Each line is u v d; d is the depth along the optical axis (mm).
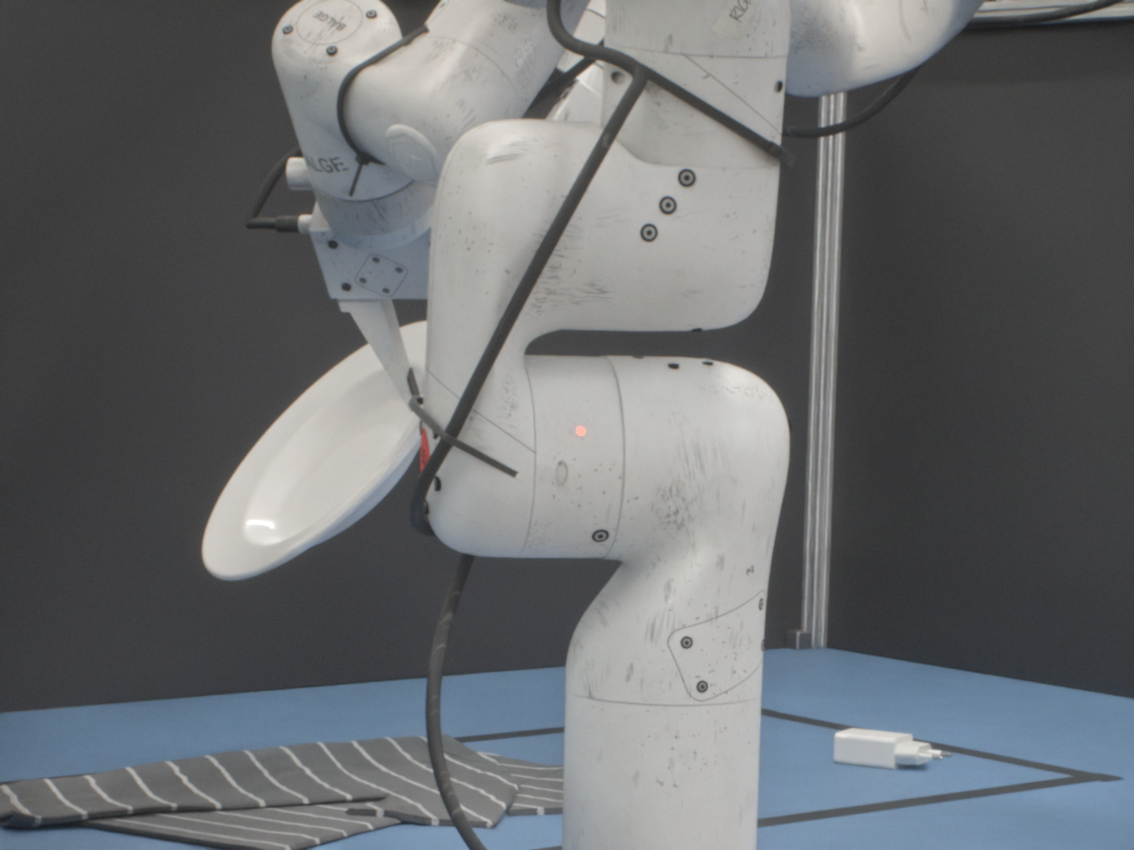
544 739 2347
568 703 1433
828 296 2899
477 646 2706
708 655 1400
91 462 2423
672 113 1338
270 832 1913
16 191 2345
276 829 1924
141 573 2468
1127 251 2629
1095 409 2673
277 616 2561
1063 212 2682
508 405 1354
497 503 1366
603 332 2749
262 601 2549
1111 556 2674
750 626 1415
